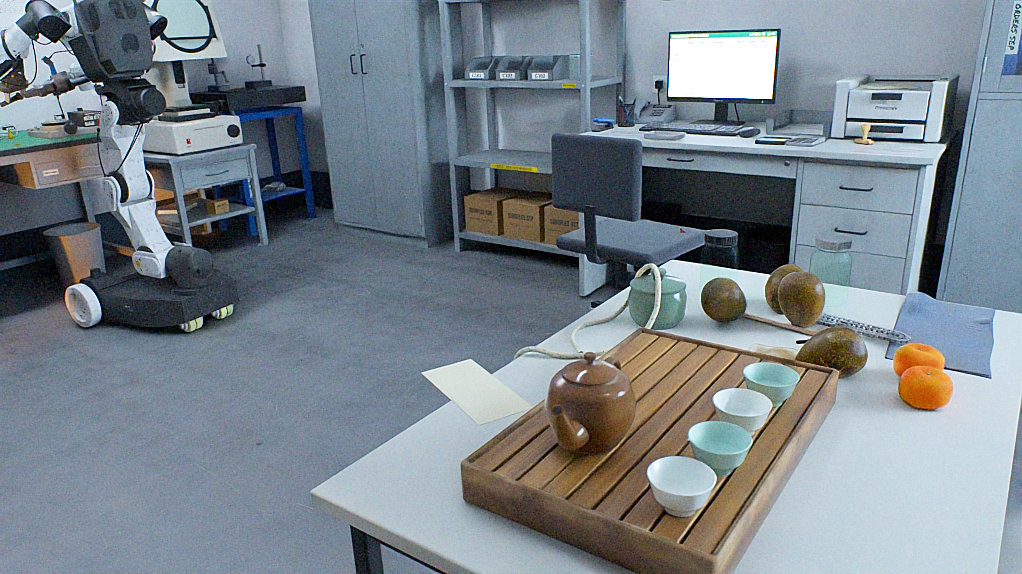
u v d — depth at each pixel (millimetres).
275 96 4741
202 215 4362
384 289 3717
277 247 4524
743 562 708
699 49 3300
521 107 4209
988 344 1133
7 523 2025
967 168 2637
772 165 2783
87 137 3551
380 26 4041
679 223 3679
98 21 2941
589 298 3480
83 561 1864
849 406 977
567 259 4063
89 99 4227
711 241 1334
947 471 832
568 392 788
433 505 811
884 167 2563
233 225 5092
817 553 715
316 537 1916
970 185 2647
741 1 3345
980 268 2707
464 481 804
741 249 3695
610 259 2681
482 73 3871
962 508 770
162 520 2010
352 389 2697
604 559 717
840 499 793
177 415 2564
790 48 3283
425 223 4306
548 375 1098
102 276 3404
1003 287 2682
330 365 2898
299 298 3642
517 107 4225
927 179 2556
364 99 4280
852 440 900
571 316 3278
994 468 834
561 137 2615
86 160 3577
